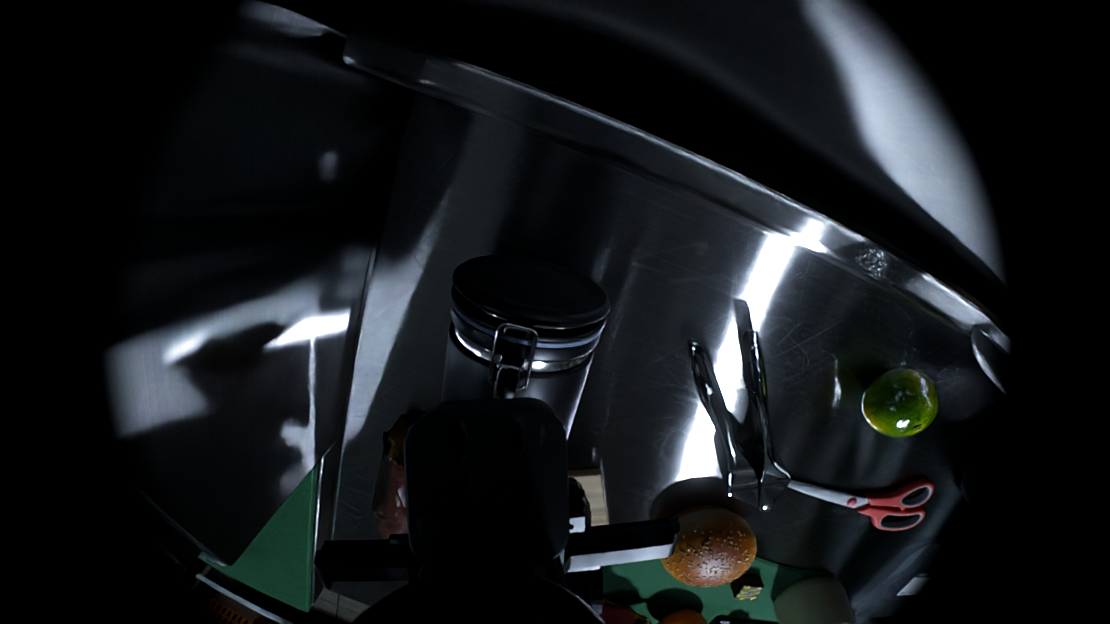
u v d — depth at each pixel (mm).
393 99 308
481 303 224
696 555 378
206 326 201
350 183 298
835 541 424
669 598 478
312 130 229
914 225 200
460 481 111
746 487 354
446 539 109
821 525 415
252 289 231
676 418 372
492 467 112
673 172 198
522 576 84
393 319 354
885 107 89
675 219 302
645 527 192
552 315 223
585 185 298
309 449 400
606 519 416
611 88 221
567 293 262
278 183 219
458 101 197
